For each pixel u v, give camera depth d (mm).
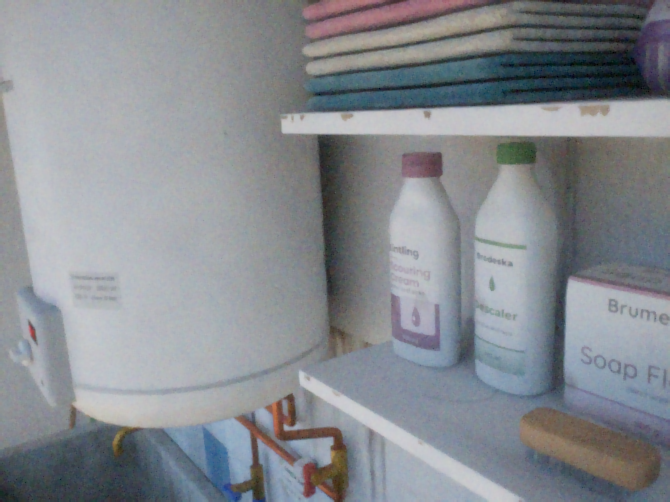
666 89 397
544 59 437
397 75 490
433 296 627
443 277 621
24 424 2636
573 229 644
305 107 822
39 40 691
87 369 777
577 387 536
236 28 712
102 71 681
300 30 800
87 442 2000
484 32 455
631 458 411
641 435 496
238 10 710
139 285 734
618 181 595
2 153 2437
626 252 601
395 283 661
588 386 527
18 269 2532
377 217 908
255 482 1361
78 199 722
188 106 701
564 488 440
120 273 732
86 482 2018
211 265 744
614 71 478
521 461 475
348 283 998
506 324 566
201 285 744
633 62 498
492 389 595
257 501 1369
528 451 474
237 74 721
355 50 552
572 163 628
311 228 852
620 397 505
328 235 1022
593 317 512
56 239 750
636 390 493
